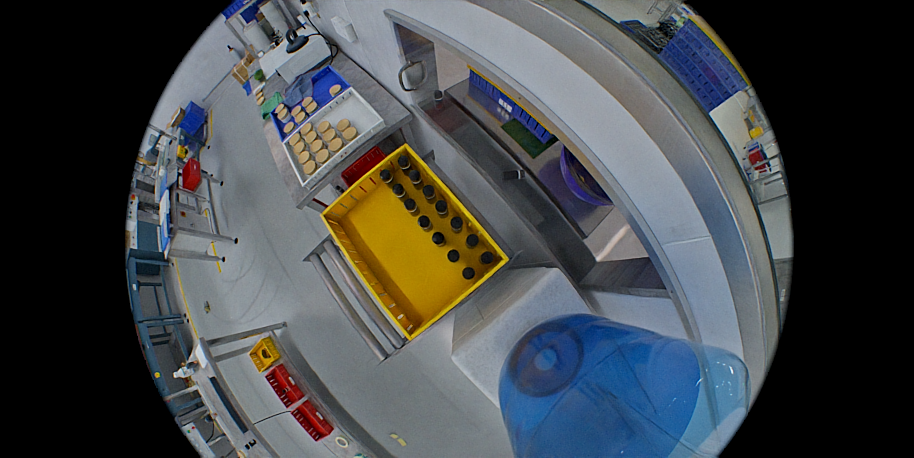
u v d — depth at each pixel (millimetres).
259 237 1461
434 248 571
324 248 698
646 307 371
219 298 1385
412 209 518
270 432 1217
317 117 738
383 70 680
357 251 568
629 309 441
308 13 620
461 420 1299
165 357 939
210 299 1380
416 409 1309
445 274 563
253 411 1241
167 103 930
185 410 810
